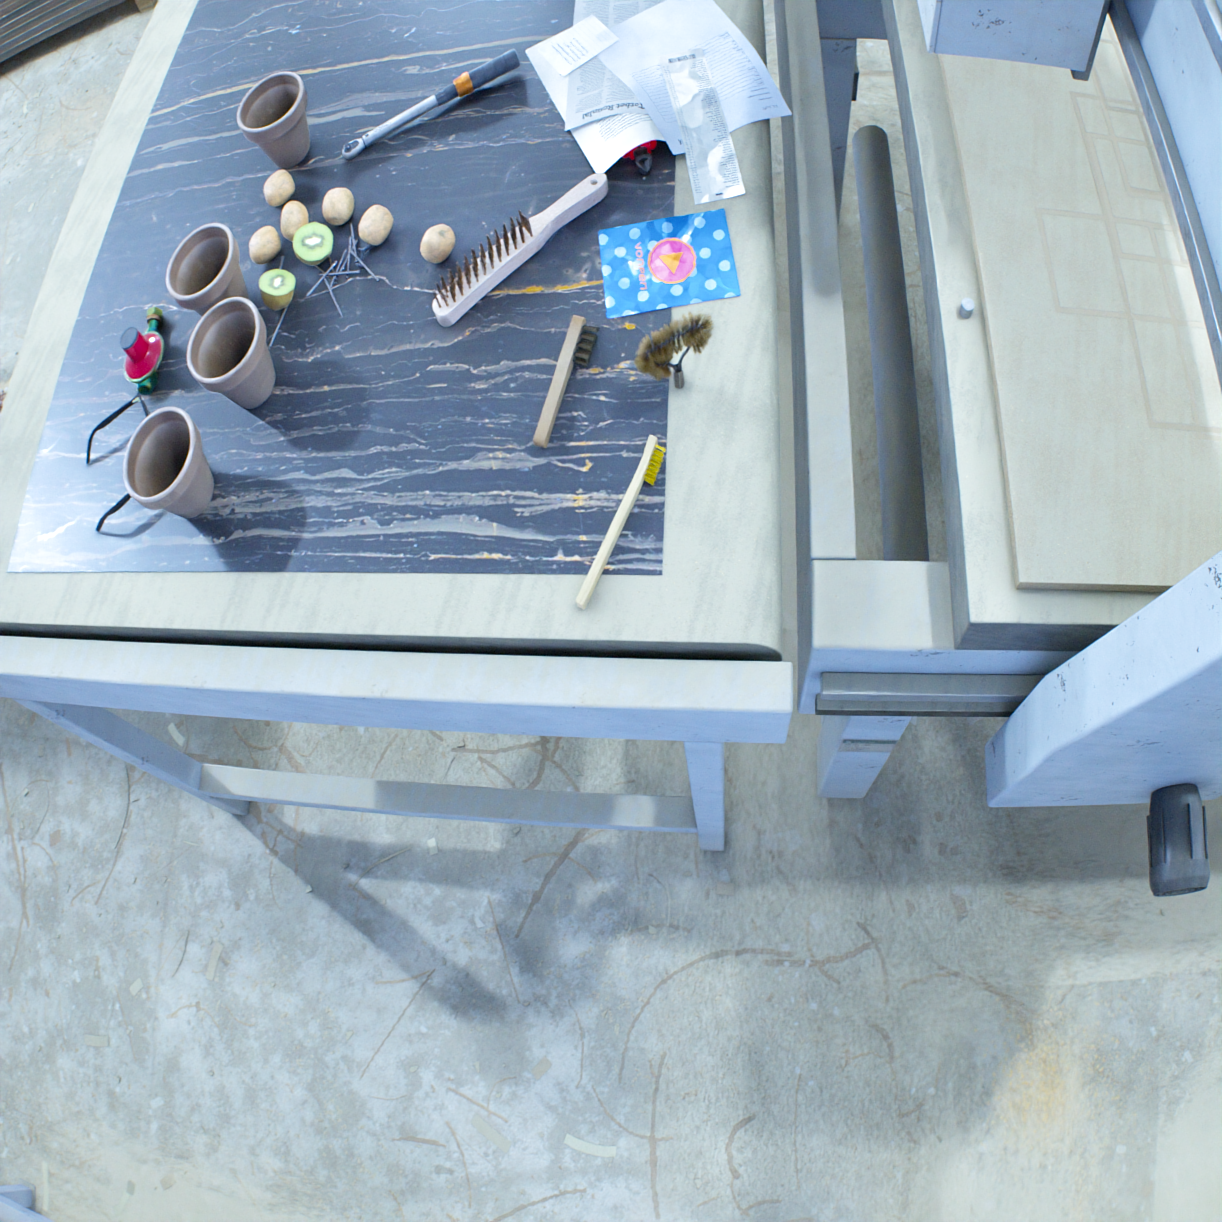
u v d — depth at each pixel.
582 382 1.112
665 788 1.853
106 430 1.199
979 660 1.075
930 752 1.804
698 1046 1.688
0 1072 1.809
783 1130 1.617
